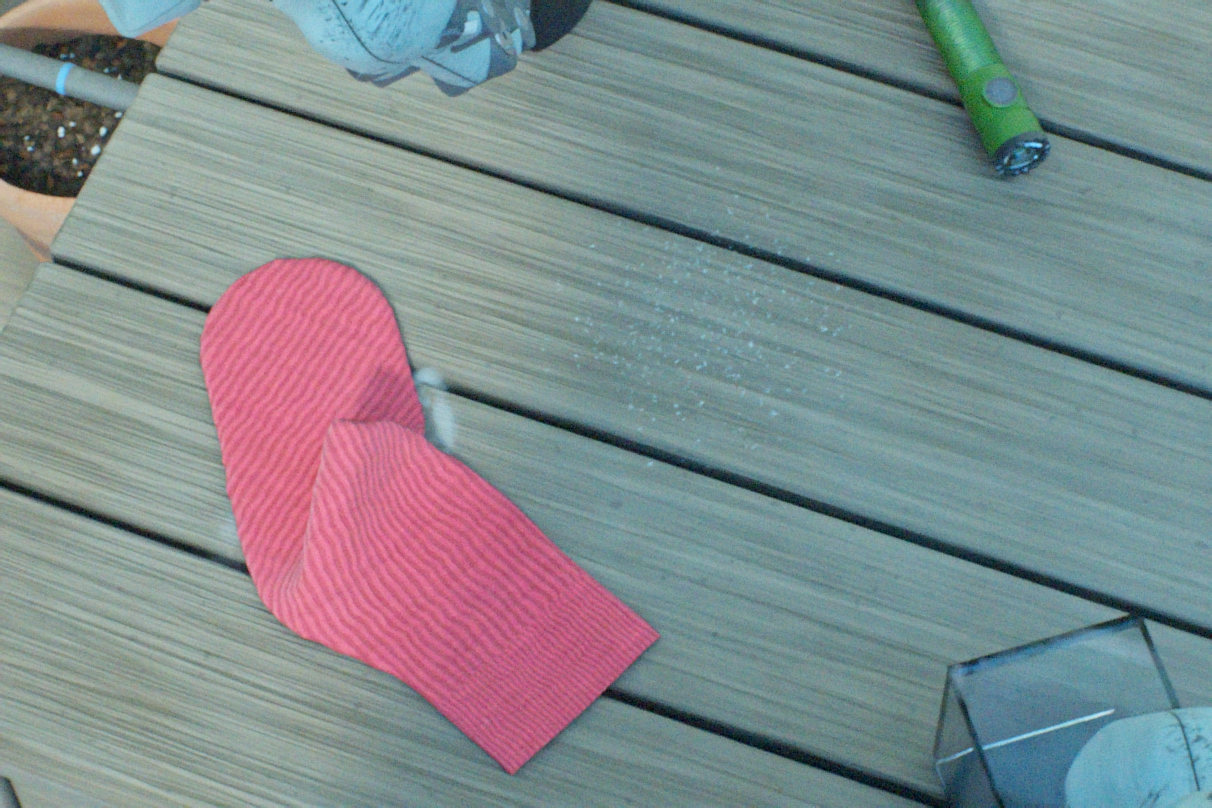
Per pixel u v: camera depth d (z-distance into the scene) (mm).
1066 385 1306
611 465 1290
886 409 1301
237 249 1349
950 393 1305
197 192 1365
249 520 1274
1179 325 1320
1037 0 1411
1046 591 1256
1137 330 1319
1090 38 1400
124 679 1243
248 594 1262
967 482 1283
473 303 1333
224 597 1262
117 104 1680
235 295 1332
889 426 1297
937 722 1227
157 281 1342
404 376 1308
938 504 1278
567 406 1305
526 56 1400
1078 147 1369
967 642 1245
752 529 1273
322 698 1238
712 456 1292
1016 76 1389
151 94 1394
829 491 1282
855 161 1367
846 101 1384
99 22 1751
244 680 1242
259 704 1237
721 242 1353
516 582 1257
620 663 1238
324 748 1226
